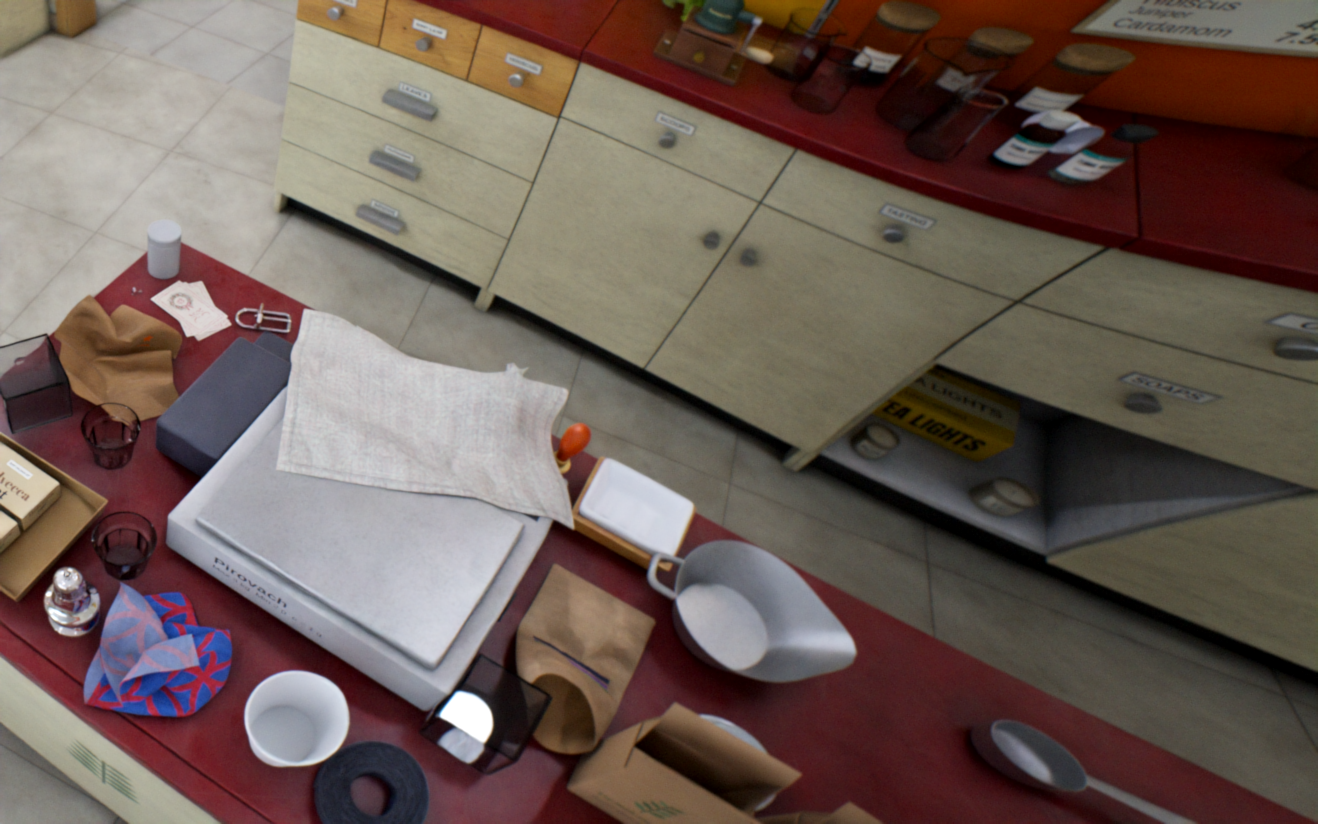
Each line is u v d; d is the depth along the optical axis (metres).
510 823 0.680
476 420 0.908
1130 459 1.483
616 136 1.643
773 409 1.736
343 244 2.450
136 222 2.570
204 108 2.936
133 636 0.835
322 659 0.812
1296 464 1.211
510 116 1.800
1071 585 1.571
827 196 1.391
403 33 1.856
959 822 0.646
